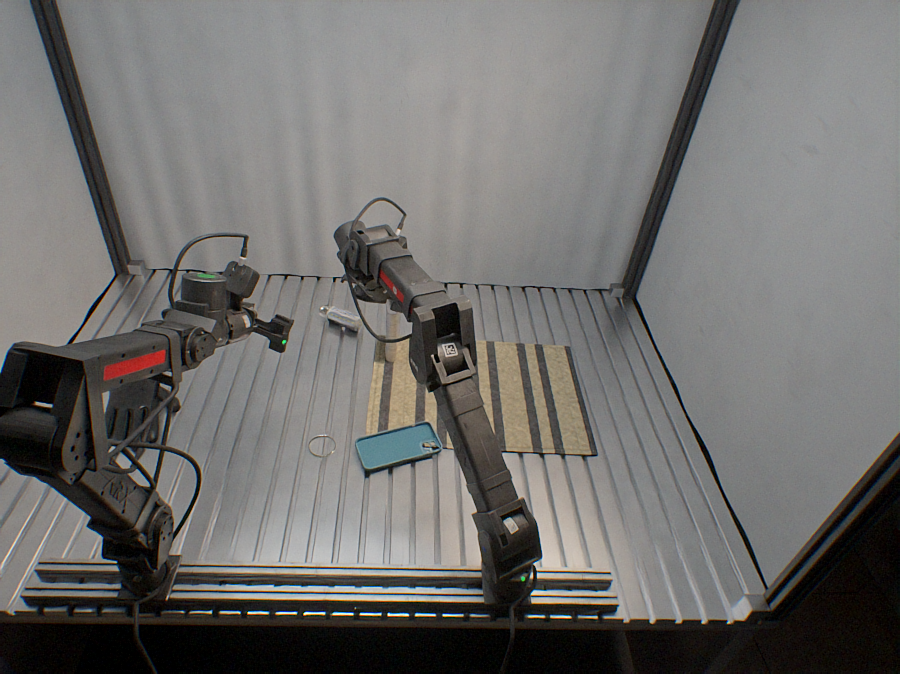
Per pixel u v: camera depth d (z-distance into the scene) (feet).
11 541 3.036
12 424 1.911
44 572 2.880
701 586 3.119
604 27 3.849
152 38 3.833
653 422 4.016
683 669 5.412
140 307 4.531
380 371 4.165
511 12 3.786
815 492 2.829
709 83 4.012
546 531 3.303
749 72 3.531
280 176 4.449
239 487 3.378
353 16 3.781
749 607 2.964
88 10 3.730
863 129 2.647
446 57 3.947
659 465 3.719
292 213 4.637
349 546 3.149
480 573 3.015
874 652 5.656
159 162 4.366
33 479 3.321
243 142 4.270
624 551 3.243
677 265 4.342
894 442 2.269
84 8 3.721
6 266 3.482
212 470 3.452
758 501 3.279
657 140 4.333
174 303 2.874
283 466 3.509
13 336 3.584
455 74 4.009
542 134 4.285
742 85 3.600
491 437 2.813
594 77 4.044
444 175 4.466
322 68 3.975
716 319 3.777
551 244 4.872
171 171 4.413
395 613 2.897
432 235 4.796
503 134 4.285
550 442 3.781
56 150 3.938
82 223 4.297
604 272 5.066
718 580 3.155
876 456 2.478
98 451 2.035
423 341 2.741
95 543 3.060
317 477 3.467
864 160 2.634
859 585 6.092
